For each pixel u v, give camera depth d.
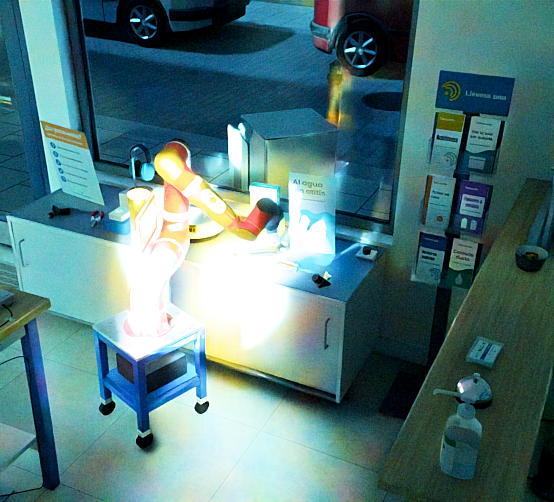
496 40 2.895
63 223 3.647
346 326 3.138
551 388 2.356
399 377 3.556
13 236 3.764
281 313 3.257
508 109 2.775
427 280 3.181
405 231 3.408
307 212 3.304
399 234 3.428
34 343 2.631
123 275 3.553
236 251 3.425
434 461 1.600
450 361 1.911
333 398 3.306
